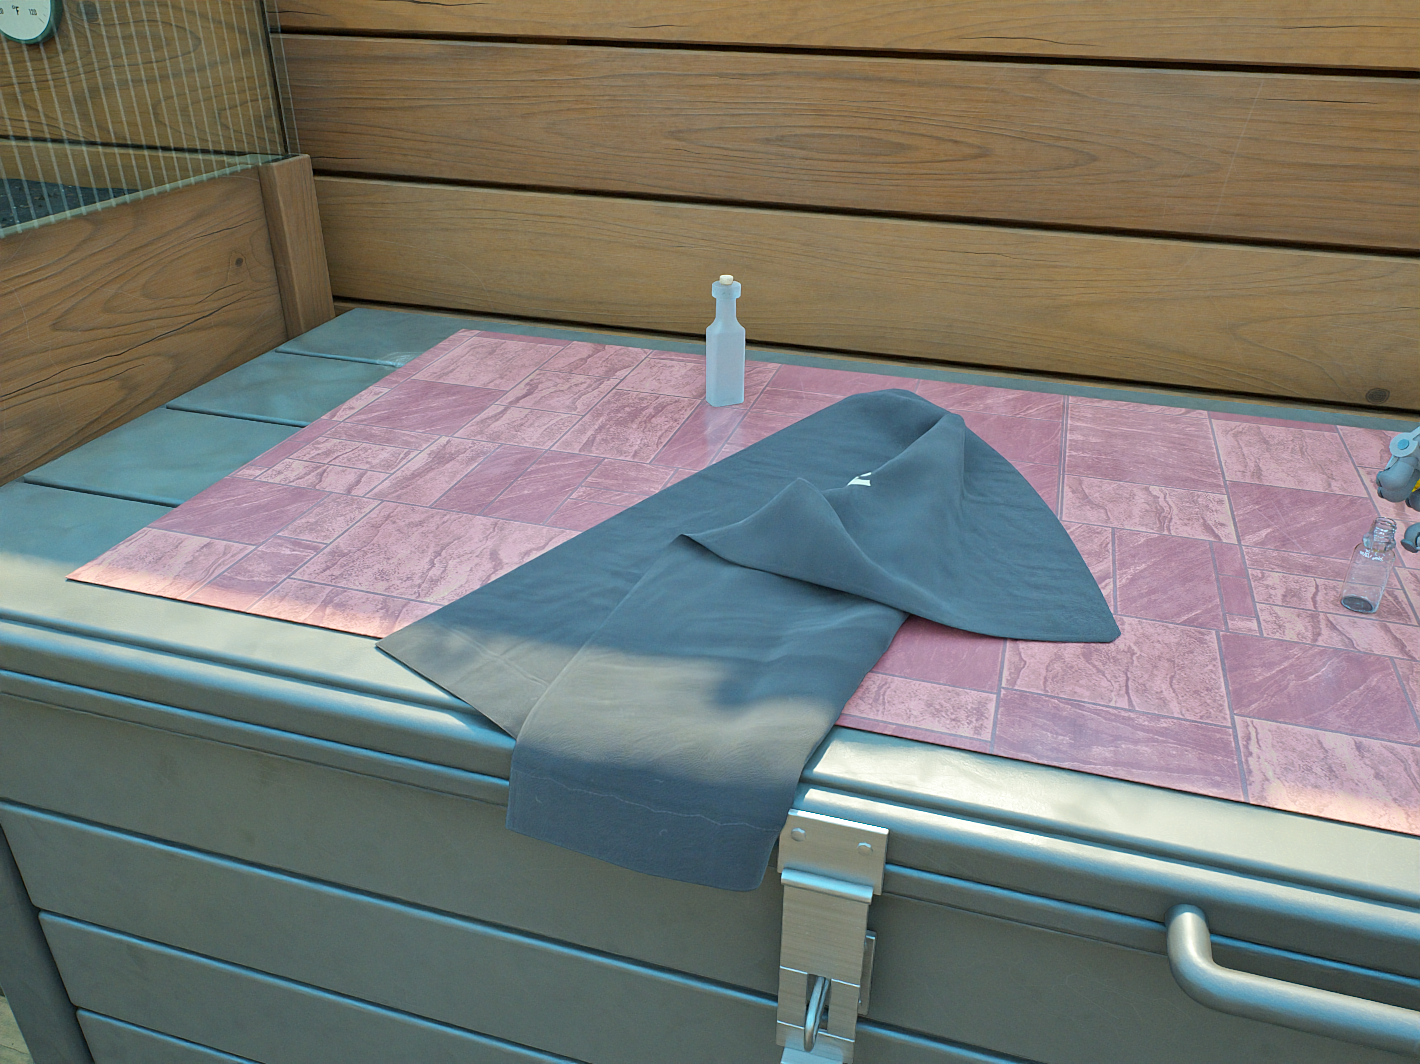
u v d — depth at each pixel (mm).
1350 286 992
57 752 721
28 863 792
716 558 711
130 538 736
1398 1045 438
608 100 1106
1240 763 547
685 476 828
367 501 787
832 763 547
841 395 976
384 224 1242
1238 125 959
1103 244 1035
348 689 606
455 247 1229
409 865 670
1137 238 1027
